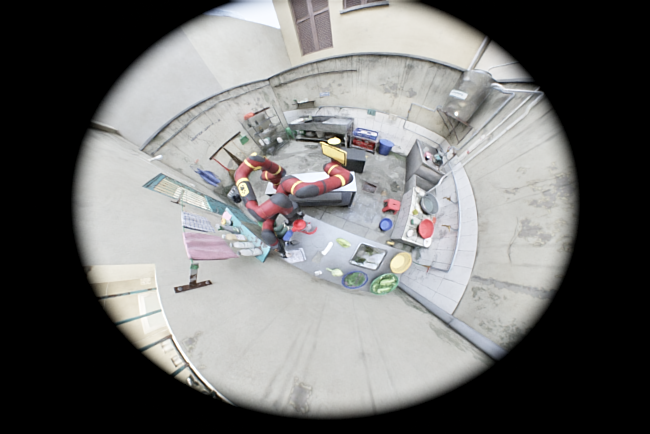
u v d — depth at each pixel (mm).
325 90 1111
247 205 421
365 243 865
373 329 154
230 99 643
